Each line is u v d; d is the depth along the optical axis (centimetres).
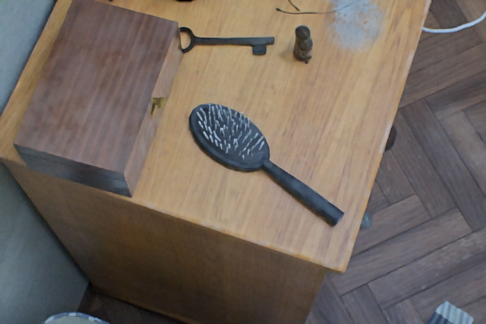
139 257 138.7
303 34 104.0
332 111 106.5
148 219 113.9
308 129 105.7
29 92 107.6
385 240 193.8
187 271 136.0
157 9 111.7
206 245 116.2
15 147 105.1
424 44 210.9
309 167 104.0
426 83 207.2
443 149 201.3
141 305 181.2
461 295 189.4
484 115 204.2
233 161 102.9
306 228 101.3
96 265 158.8
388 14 111.2
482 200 196.9
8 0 103.8
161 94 102.9
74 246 149.0
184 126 105.9
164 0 112.1
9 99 107.5
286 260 109.1
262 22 110.9
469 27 212.5
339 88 107.6
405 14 111.2
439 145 201.7
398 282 190.4
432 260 192.1
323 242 100.7
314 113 106.4
